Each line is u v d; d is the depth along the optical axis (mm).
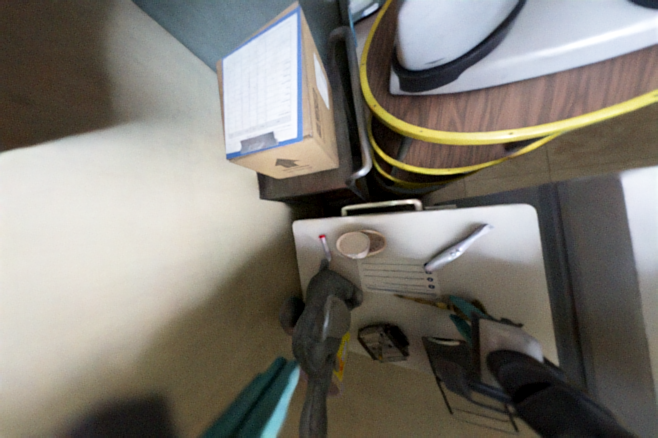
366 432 315
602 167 732
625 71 192
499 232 290
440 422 321
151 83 311
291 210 745
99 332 219
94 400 208
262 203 564
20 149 186
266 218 573
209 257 369
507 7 166
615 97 196
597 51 185
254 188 537
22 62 194
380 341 348
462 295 318
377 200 1162
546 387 133
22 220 182
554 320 340
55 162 205
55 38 218
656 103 665
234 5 310
